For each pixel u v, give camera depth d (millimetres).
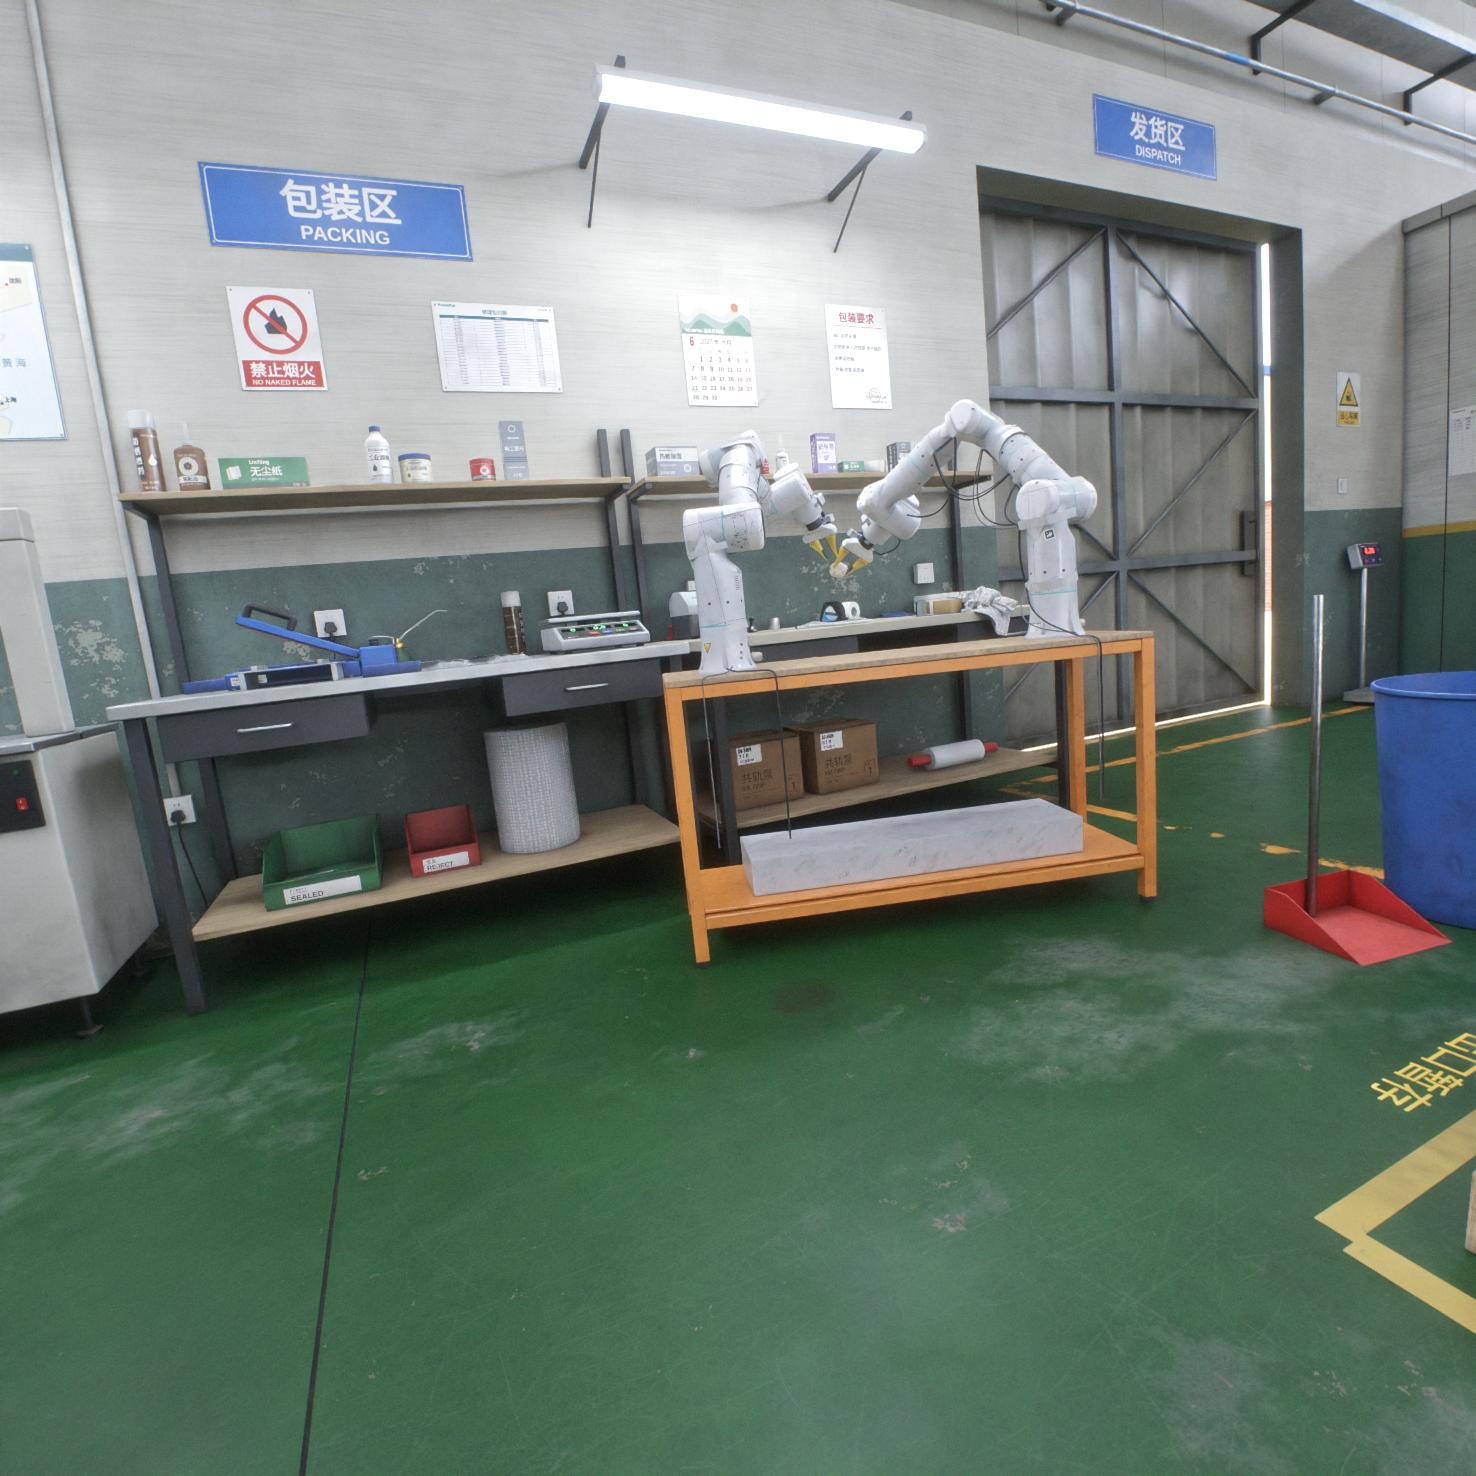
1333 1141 1133
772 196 3009
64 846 1800
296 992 2040
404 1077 1578
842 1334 914
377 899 2146
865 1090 1389
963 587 3513
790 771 2789
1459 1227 955
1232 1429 756
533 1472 787
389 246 2508
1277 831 2523
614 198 2776
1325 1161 1096
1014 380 3956
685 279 2910
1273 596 4739
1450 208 4385
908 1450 774
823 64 3033
